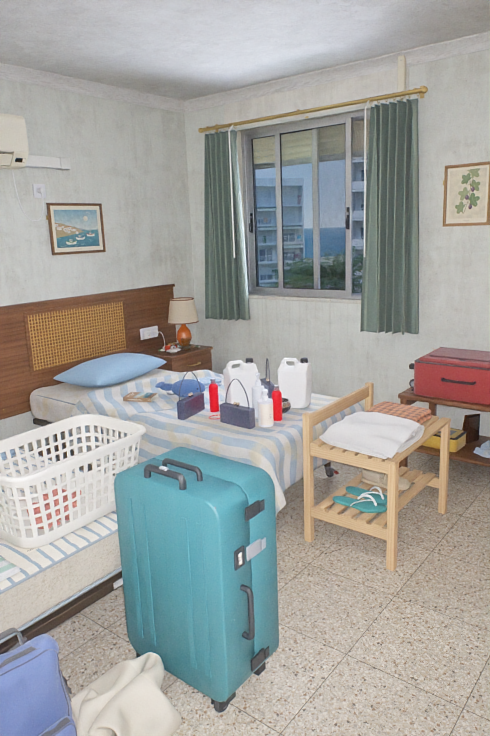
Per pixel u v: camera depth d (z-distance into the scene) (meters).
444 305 3.654
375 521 2.515
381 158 3.555
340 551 2.649
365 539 2.742
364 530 2.540
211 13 2.742
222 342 4.868
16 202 3.603
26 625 1.732
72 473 2.443
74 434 2.292
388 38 3.209
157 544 1.783
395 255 3.634
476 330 3.563
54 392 3.707
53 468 1.803
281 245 4.395
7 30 2.863
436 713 1.754
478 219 3.421
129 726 1.652
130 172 4.277
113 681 1.822
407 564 2.528
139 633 1.933
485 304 3.500
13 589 1.691
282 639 2.095
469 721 1.722
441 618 2.175
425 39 3.251
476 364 3.141
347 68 3.698
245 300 4.497
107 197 4.139
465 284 3.549
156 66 3.576
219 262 4.550
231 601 1.679
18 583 1.694
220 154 4.349
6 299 3.619
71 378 3.718
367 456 2.442
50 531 1.864
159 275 4.613
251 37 3.105
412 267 3.609
